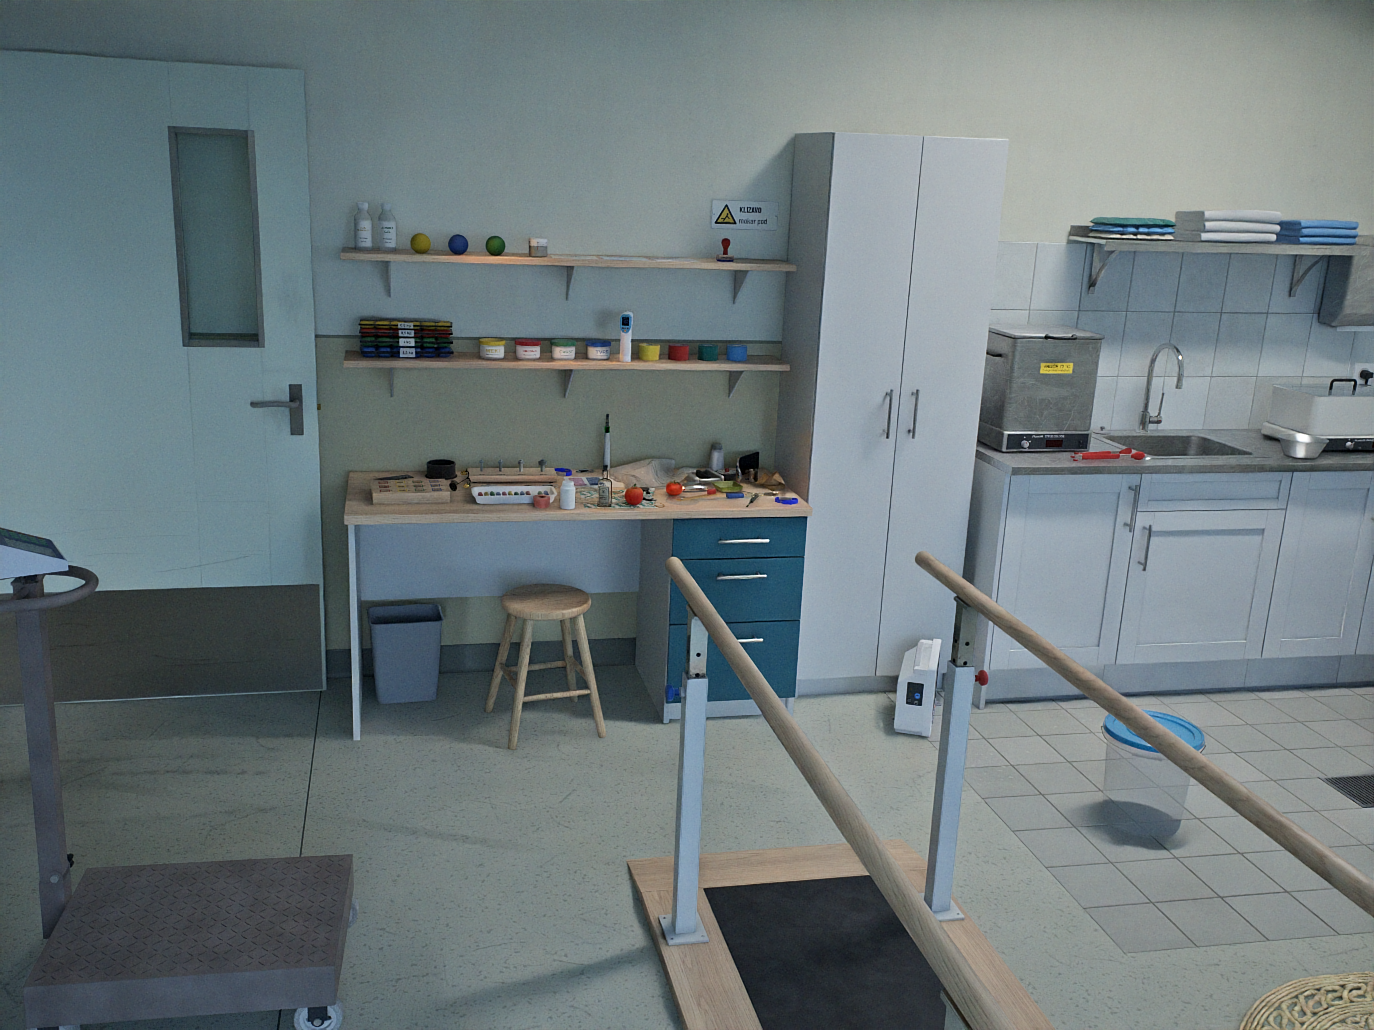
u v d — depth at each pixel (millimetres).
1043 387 4500
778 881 3377
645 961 3077
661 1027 2848
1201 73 4744
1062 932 3273
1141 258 4886
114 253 3998
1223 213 4645
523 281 4425
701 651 2937
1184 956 3200
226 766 3956
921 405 4404
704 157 4443
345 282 4303
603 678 4735
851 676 4628
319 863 3093
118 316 4049
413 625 4370
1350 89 4885
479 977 2994
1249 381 5125
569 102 4301
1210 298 4992
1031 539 4467
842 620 4560
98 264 3997
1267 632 4768
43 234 3944
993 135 4640
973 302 4344
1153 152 4786
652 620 4532
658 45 4313
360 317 4343
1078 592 4564
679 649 4294
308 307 4159
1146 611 4644
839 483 4417
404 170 4248
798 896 3307
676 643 4286
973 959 3084
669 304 4554
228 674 4425
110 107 3890
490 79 4230
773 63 4408
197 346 4118
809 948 3091
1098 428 5041
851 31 4435
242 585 4354
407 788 3861
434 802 3784
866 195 4167
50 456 4117
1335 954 3243
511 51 4221
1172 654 4708
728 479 4545
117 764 3945
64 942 2763
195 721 4254
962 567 4605
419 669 4428
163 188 3978
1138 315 4947
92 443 4133
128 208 3973
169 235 4017
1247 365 5104
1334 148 4936
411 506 4061
